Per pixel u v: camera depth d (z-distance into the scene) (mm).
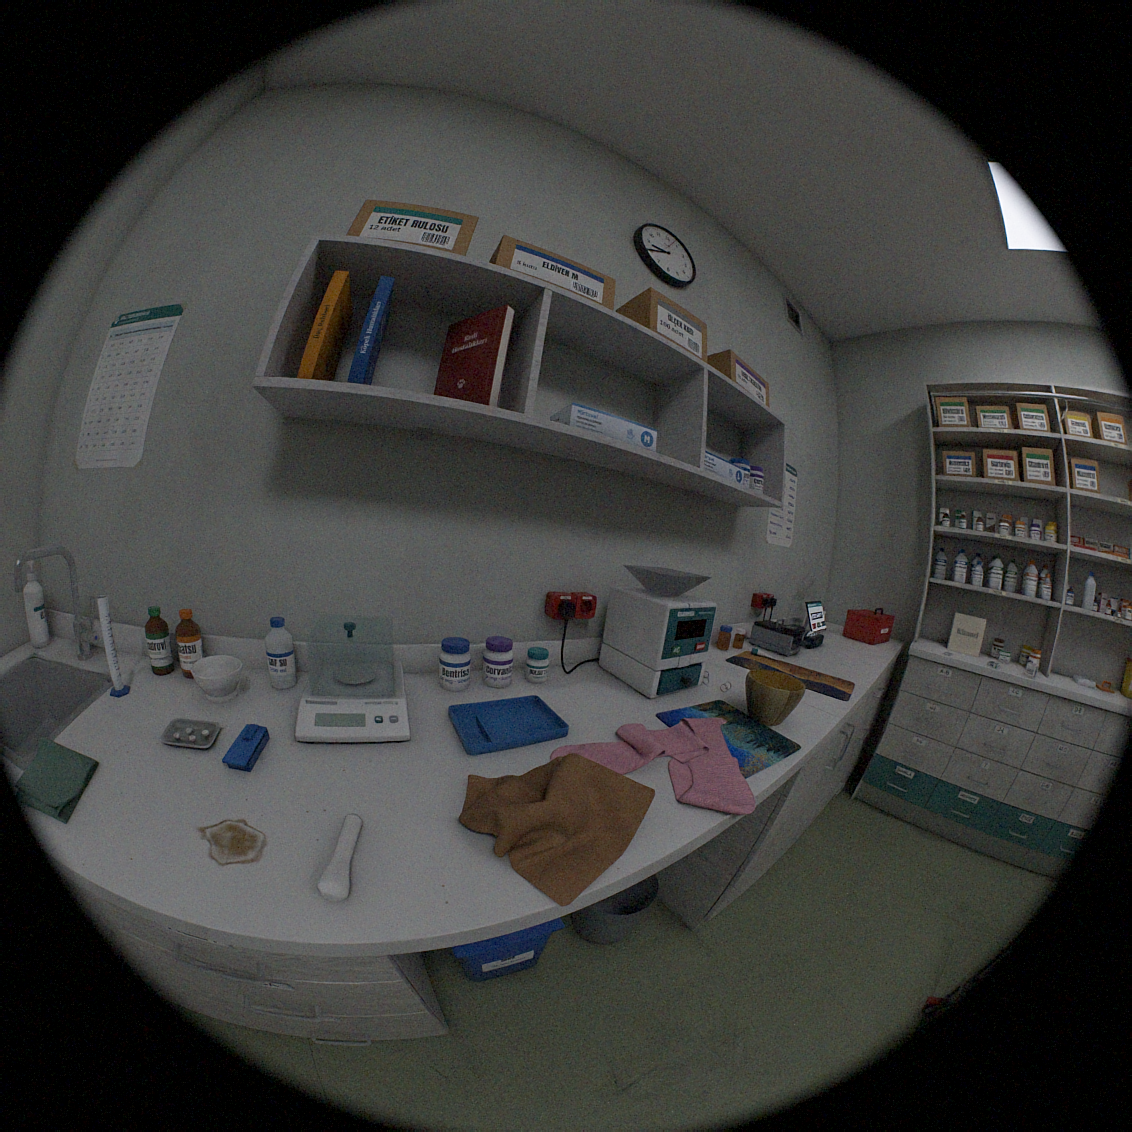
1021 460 603
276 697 478
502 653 722
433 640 767
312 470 588
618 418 724
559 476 864
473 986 440
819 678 880
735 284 1135
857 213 610
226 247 321
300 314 418
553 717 609
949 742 785
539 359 588
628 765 475
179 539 444
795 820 742
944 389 962
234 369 448
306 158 309
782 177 631
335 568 641
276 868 175
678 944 614
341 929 144
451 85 343
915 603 1341
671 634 730
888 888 538
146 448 359
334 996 129
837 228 771
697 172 777
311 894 167
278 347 383
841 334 1589
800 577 1638
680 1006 367
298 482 577
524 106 506
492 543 806
